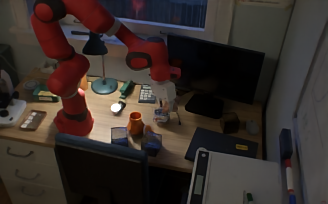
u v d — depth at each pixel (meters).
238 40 1.806
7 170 1.915
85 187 1.684
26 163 1.837
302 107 1.141
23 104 1.835
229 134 1.764
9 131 1.717
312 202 0.894
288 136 1.082
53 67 2.093
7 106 1.685
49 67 2.112
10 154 1.741
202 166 1.305
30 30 1.994
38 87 1.951
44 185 1.936
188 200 1.187
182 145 1.690
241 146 1.669
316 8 1.192
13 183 1.988
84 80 1.957
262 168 1.310
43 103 1.896
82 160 1.519
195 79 1.830
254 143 1.689
